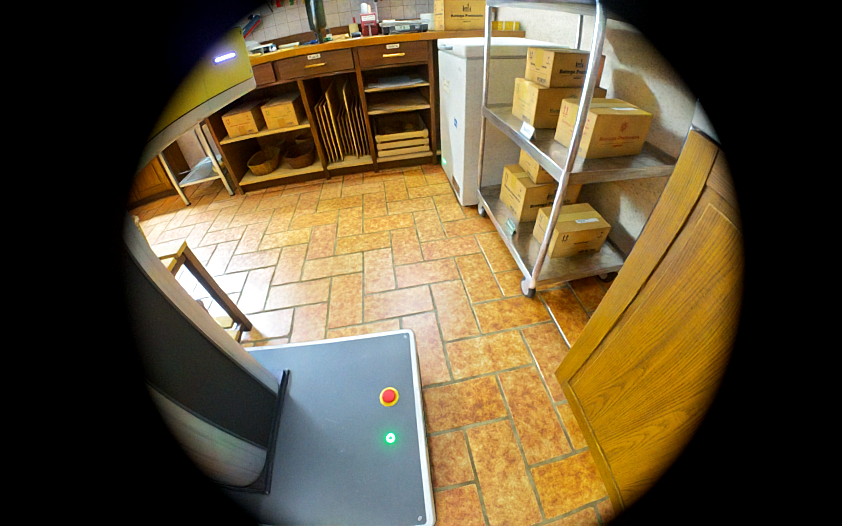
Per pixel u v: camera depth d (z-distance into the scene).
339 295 1.239
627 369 0.506
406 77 1.958
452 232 1.532
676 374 0.387
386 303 1.194
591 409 0.644
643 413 0.466
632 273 0.466
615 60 0.983
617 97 1.037
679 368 0.381
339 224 1.638
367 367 0.725
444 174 2.036
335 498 0.509
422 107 1.849
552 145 0.904
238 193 2.031
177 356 0.372
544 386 0.907
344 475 0.543
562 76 0.904
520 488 0.697
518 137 0.936
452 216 1.643
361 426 0.618
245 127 1.716
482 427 0.825
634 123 0.762
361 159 2.071
